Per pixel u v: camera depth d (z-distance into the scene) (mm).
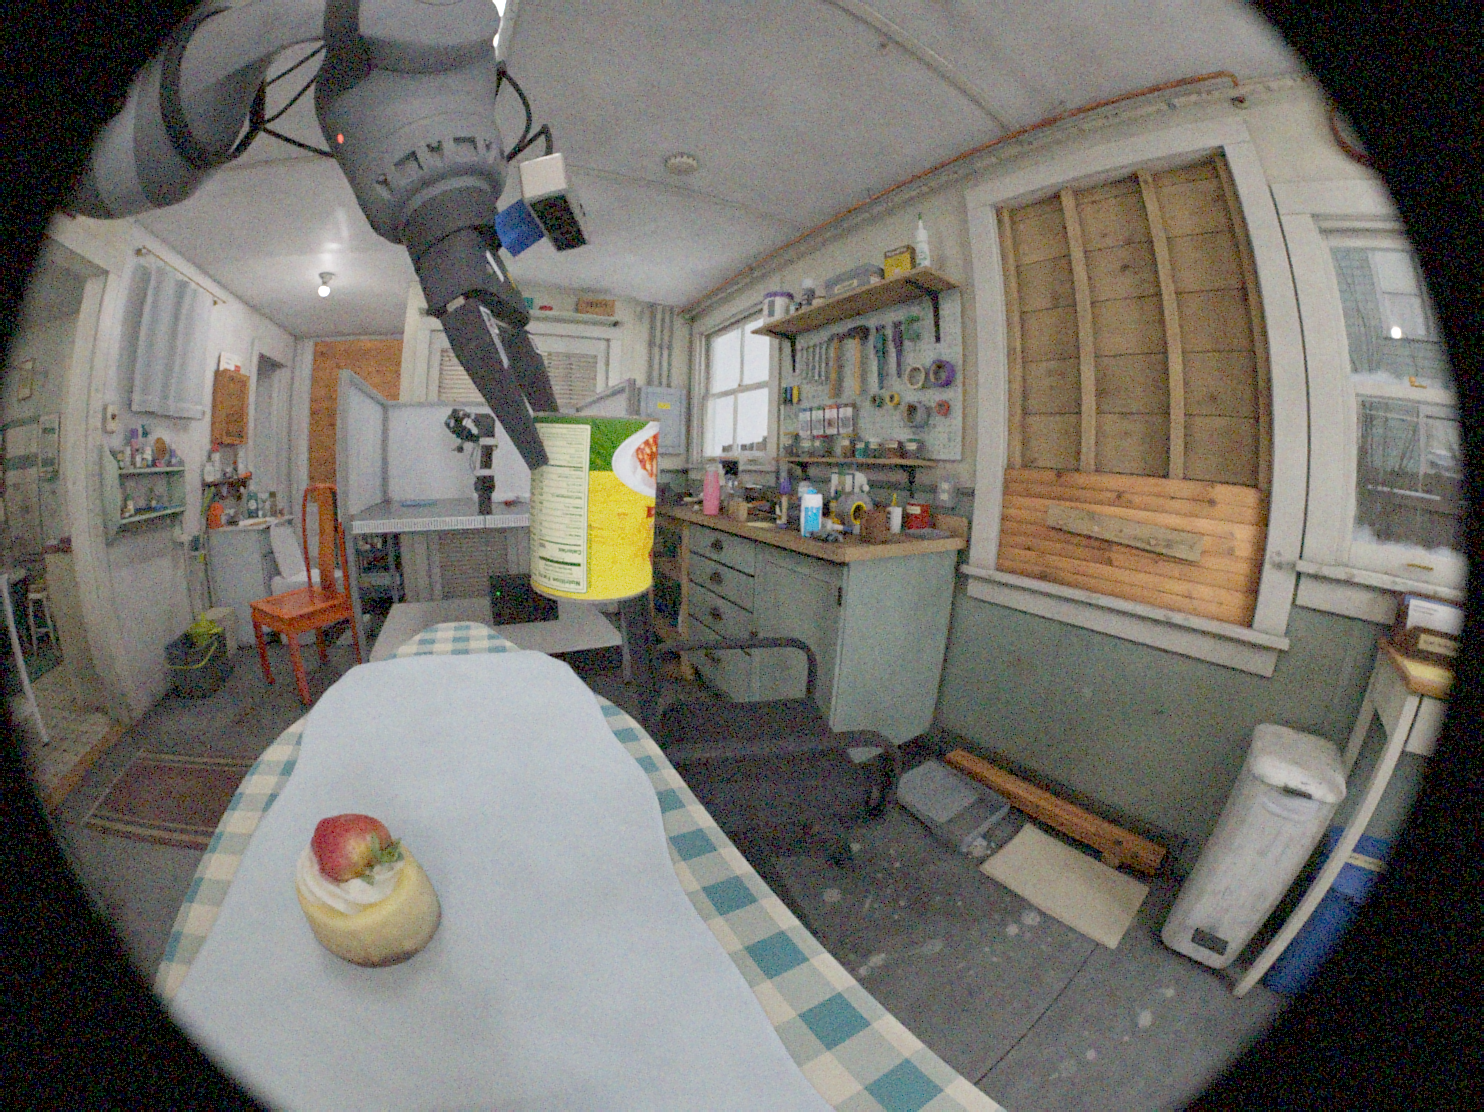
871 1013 140
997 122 1083
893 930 890
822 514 1970
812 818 852
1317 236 410
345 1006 97
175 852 558
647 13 783
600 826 278
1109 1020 436
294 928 126
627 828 278
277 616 1567
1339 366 456
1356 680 420
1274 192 469
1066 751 1223
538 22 759
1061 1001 544
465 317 196
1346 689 444
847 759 961
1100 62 641
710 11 786
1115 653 1110
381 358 3600
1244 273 675
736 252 2493
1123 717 1061
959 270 1531
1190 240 797
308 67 603
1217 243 722
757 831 1065
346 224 1607
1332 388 482
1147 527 1017
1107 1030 412
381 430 2464
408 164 178
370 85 144
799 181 1701
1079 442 1263
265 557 2128
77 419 694
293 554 2362
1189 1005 351
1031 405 1409
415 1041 96
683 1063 116
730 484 2245
